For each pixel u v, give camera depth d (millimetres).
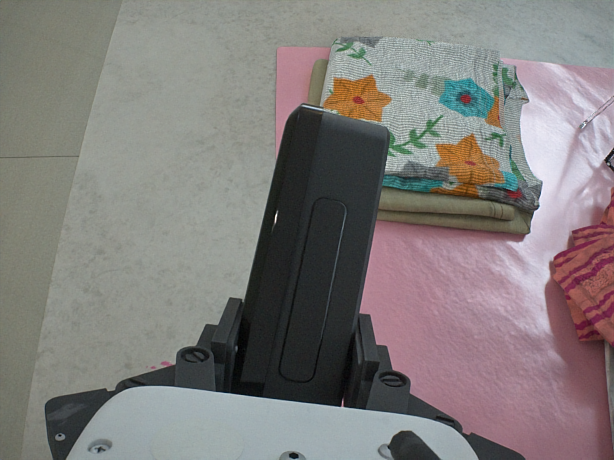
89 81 1529
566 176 459
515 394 356
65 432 132
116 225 414
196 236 412
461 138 440
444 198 419
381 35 545
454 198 421
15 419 1025
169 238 410
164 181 438
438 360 368
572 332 381
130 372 354
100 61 1575
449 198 420
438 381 360
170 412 124
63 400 145
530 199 423
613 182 458
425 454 53
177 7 557
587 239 408
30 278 1194
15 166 1359
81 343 363
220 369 170
